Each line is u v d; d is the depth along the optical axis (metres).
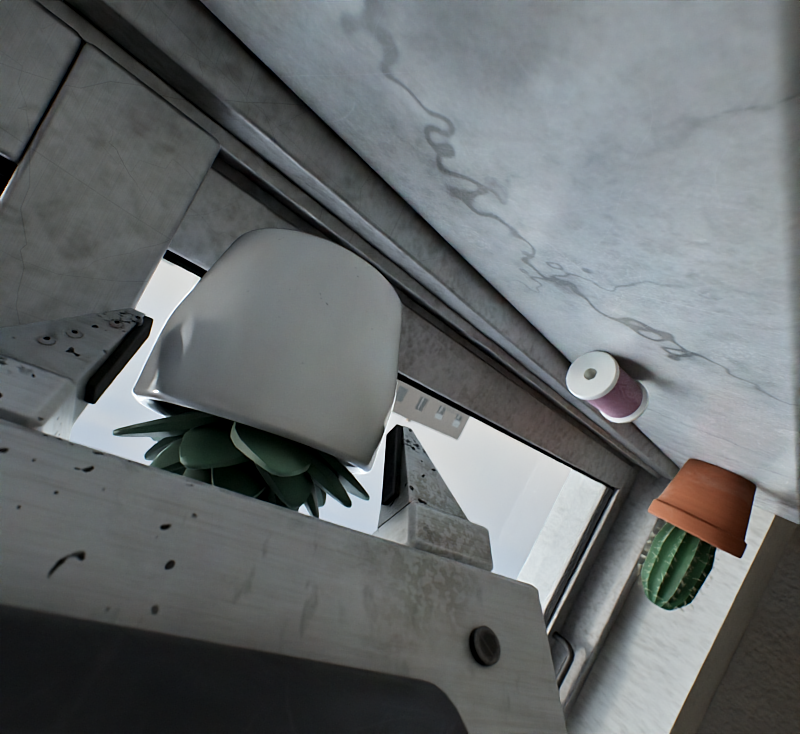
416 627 0.069
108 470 0.059
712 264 0.110
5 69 0.101
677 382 0.214
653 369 0.213
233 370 0.092
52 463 0.056
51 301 0.119
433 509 0.101
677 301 0.136
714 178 0.083
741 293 0.115
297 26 0.100
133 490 0.059
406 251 0.178
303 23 0.098
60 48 0.106
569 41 0.071
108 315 0.092
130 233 0.125
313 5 0.091
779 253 0.094
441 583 0.077
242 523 0.064
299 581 0.063
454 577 0.080
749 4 0.055
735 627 0.675
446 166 0.126
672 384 0.221
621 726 0.538
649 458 0.462
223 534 0.062
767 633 0.878
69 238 0.117
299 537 0.068
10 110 0.103
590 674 0.579
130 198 0.123
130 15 0.105
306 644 0.059
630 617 0.572
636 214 0.105
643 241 0.114
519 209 0.130
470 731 0.063
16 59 0.102
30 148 0.108
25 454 0.055
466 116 0.101
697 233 0.101
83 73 0.109
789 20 0.055
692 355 0.172
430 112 0.106
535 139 0.097
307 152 0.140
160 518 0.058
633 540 0.572
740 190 0.083
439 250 0.188
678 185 0.090
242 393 0.091
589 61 0.073
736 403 0.201
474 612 0.077
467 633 0.074
